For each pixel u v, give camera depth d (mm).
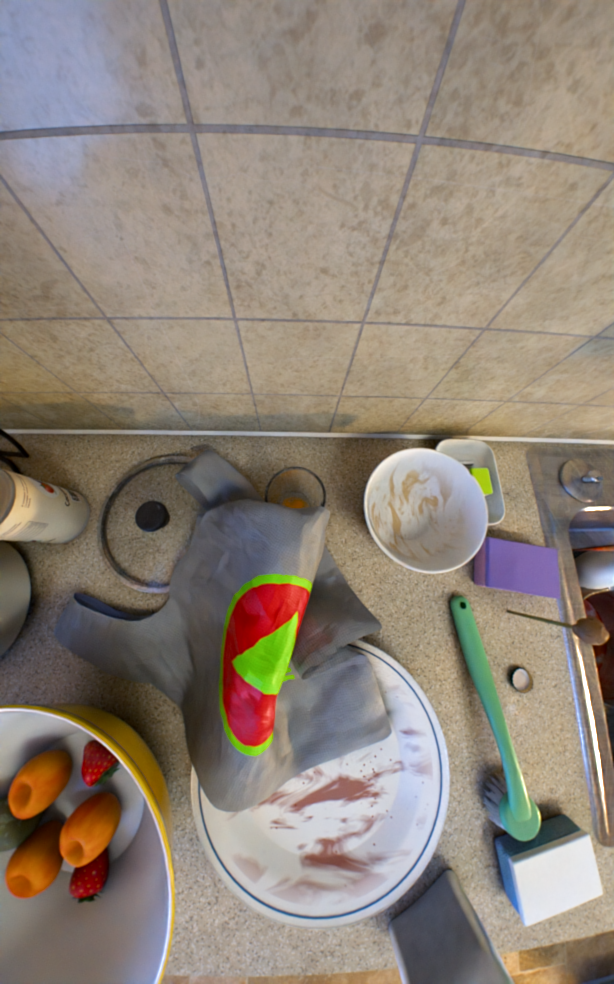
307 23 81
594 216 131
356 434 395
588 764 289
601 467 395
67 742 270
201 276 170
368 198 130
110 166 117
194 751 245
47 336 215
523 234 142
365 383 279
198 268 165
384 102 98
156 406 323
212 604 284
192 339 221
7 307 187
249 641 227
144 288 177
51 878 211
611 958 827
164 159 115
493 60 86
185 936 241
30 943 199
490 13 76
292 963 237
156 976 157
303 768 267
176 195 129
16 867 206
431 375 264
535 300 181
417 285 174
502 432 385
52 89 93
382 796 264
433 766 262
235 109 101
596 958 829
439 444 373
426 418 349
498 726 275
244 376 269
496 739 273
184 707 292
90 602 324
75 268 162
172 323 205
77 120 102
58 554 340
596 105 94
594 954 834
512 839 263
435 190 126
